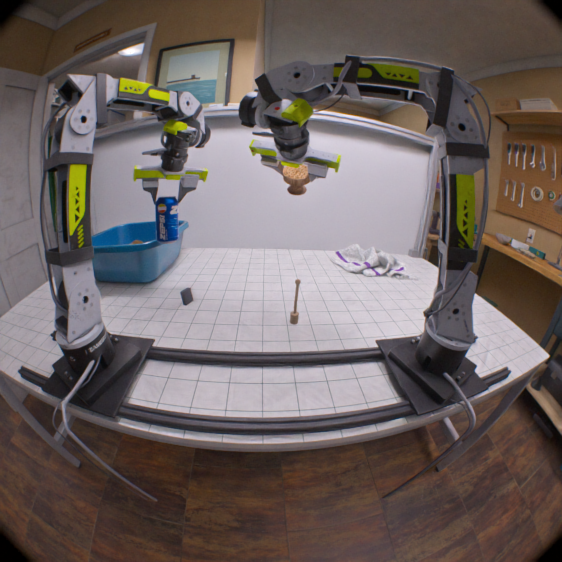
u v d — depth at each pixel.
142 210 0.910
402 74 0.193
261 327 0.499
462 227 0.237
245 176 0.896
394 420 0.281
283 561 0.370
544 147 0.729
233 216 0.964
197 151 0.831
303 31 1.326
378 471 0.718
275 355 0.395
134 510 0.448
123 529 0.345
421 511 0.485
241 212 0.960
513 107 0.802
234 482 0.683
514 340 0.418
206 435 0.255
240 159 0.864
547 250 0.929
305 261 0.906
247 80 0.848
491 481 0.468
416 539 0.367
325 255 0.991
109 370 0.282
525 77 0.576
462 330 0.278
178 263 0.829
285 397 0.330
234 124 0.797
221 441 0.250
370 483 0.669
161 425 0.251
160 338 0.432
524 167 1.012
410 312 0.574
